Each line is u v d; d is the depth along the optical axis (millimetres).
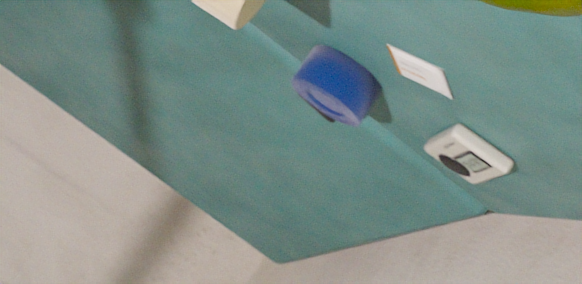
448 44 855
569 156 911
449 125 1027
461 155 1023
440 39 856
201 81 1298
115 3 1242
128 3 1226
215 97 1315
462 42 835
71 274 1843
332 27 982
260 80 1223
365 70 1026
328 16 963
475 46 827
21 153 1823
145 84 1383
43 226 1831
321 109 1082
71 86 1509
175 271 1899
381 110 1114
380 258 1520
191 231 1909
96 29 1322
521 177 1034
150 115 1457
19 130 1824
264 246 1654
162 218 1894
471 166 1033
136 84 1397
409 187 1259
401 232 1375
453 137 997
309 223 1493
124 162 1876
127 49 1325
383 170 1256
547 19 717
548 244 1173
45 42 1429
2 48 1519
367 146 1227
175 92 1359
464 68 879
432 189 1235
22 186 1823
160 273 1890
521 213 1138
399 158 1213
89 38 1353
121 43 1320
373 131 1195
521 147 961
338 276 1606
